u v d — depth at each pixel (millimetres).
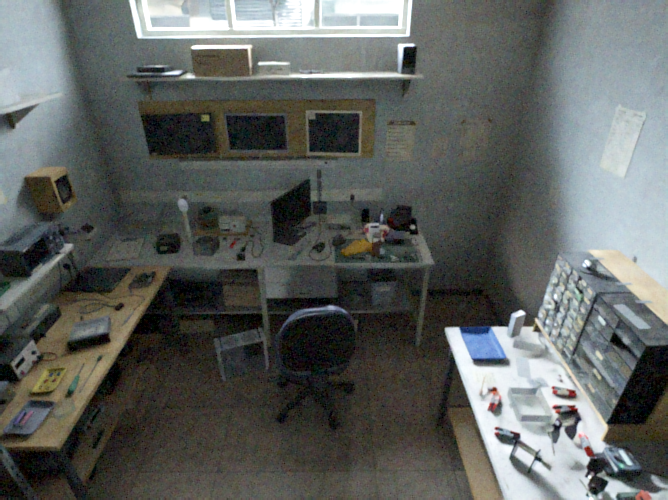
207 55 2621
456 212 3426
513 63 2852
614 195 2050
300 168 3229
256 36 2764
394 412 2731
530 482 1548
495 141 3127
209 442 2546
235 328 3464
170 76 2670
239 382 2959
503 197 3359
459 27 2740
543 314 2152
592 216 2226
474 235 3536
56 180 2379
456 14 2701
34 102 2015
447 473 2367
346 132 2912
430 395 2850
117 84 2911
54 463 2113
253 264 2841
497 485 2096
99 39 2767
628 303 1649
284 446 2521
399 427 2632
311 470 2388
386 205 3392
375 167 3227
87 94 2933
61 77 2649
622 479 1554
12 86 1942
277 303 3425
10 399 1831
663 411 1598
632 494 1471
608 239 2097
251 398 2836
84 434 2313
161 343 3312
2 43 2169
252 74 2758
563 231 2508
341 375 3012
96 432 2332
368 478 2345
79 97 2839
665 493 1507
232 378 2992
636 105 1895
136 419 2625
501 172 3251
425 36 2766
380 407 2766
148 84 2895
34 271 2067
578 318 1839
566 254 1981
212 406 2780
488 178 3276
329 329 2177
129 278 2699
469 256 3643
